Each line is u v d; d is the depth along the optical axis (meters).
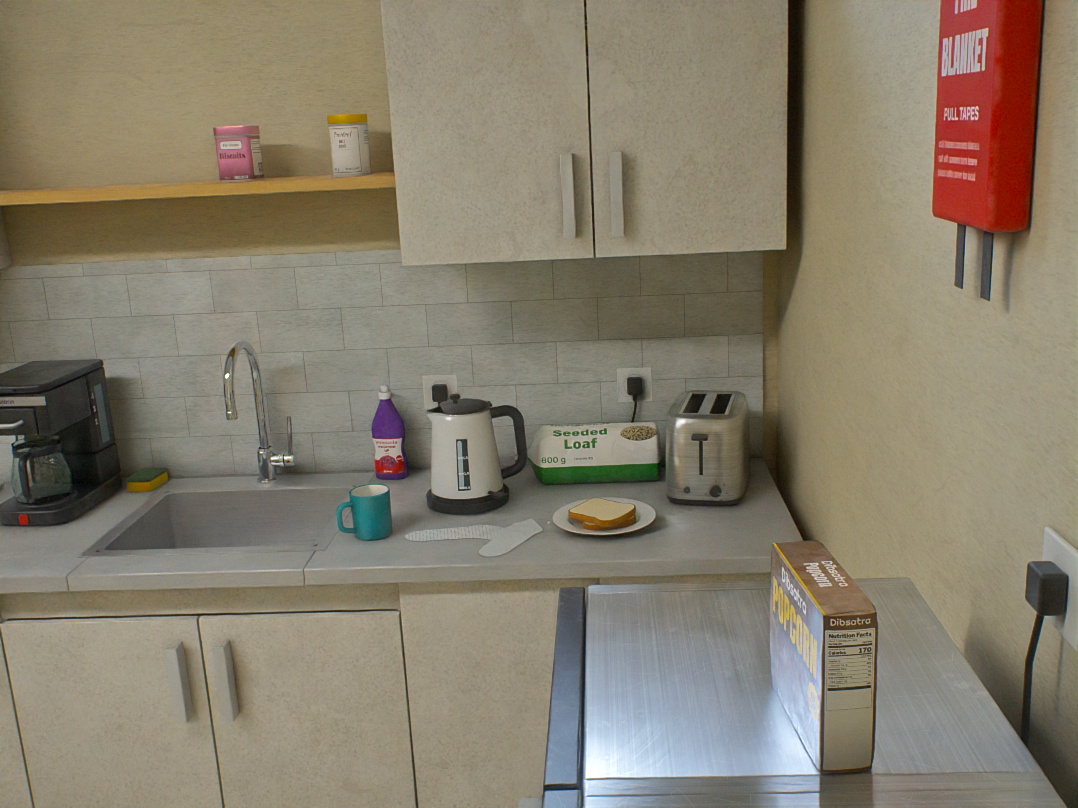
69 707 2.164
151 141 2.448
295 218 2.477
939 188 1.139
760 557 1.988
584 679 1.059
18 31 2.399
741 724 0.908
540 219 2.127
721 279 2.461
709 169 2.089
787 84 2.252
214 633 2.108
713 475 2.229
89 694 2.154
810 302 2.086
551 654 2.088
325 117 2.417
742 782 0.829
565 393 2.545
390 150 2.429
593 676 0.999
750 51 2.031
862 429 1.696
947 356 1.261
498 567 2.015
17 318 2.557
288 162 2.446
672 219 2.116
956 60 1.071
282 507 2.513
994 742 0.865
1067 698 0.959
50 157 2.467
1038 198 0.983
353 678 2.120
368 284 2.499
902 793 0.806
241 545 2.537
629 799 0.815
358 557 2.076
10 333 2.567
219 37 2.384
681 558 1.997
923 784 0.815
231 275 2.508
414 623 2.084
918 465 1.395
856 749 0.828
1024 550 1.047
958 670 0.978
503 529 2.175
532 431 2.572
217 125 2.432
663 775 0.843
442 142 2.098
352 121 2.271
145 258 2.516
